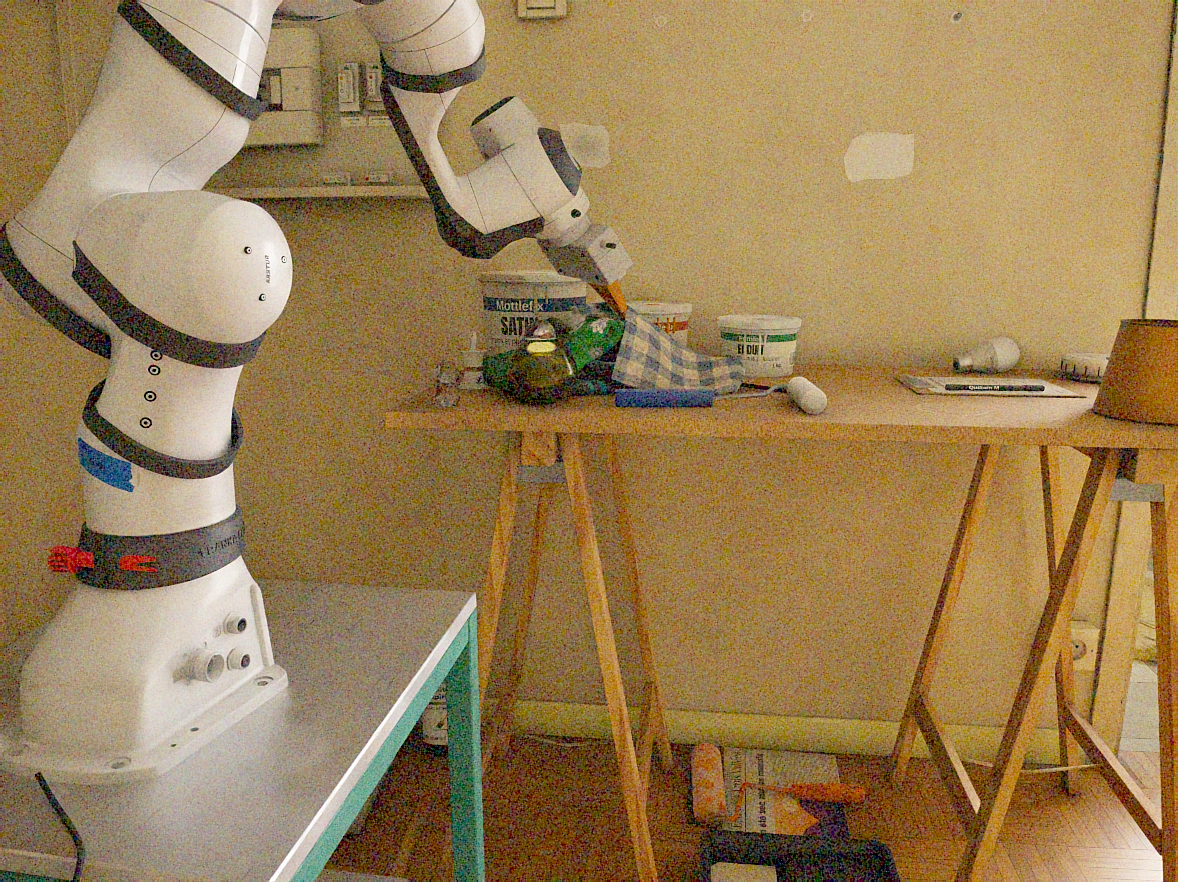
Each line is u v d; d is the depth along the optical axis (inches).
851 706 67.53
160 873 20.05
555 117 61.47
